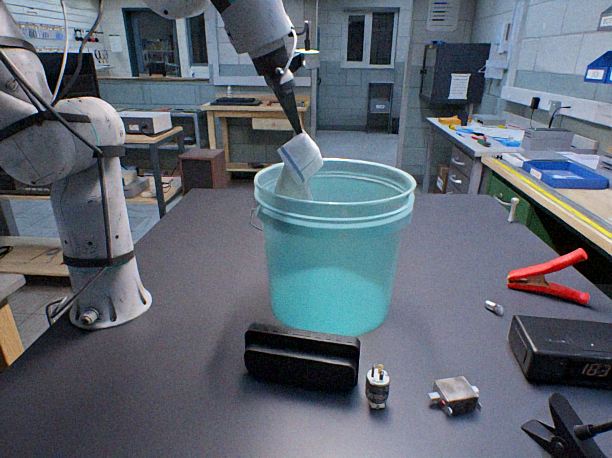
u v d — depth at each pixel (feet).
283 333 2.139
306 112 14.640
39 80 2.032
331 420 1.978
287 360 2.109
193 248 3.732
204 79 14.381
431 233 4.086
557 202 4.437
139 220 11.800
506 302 2.943
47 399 2.087
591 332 2.290
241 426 1.943
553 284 3.011
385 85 25.106
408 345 2.497
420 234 4.061
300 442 1.864
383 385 1.981
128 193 7.277
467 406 2.012
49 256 8.653
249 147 15.289
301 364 2.098
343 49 24.868
